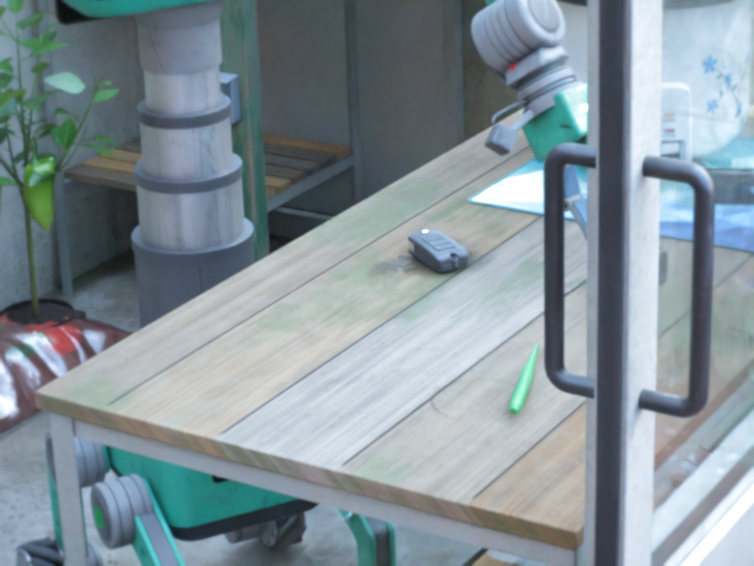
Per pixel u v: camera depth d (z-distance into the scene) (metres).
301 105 4.361
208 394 1.826
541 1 2.054
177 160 2.591
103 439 1.827
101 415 1.806
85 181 4.098
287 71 4.351
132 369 1.881
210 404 1.806
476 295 2.021
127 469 2.764
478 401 1.794
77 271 4.281
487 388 1.819
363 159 4.324
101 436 1.827
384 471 1.676
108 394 1.832
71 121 3.708
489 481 1.653
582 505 1.610
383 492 1.661
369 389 1.825
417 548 3.169
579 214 2.074
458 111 4.115
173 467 2.615
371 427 1.753
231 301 2.027
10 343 3.686
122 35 4.271
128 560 3.160
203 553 3.175
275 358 1.895
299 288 2.053
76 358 3.747
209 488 2.640
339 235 2.189
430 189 2.317
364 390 1.823
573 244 2.142
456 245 2.089
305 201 4.447
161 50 2.546
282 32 4.322
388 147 4.279
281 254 2.143
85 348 3.773
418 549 3.166
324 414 1.780
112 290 4.208
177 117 2.568
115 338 3.824
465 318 1.968
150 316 2.677
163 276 2.637
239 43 3.676
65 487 1.870
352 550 3.170
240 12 3.651
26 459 3.496
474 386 1.824
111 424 1.803
